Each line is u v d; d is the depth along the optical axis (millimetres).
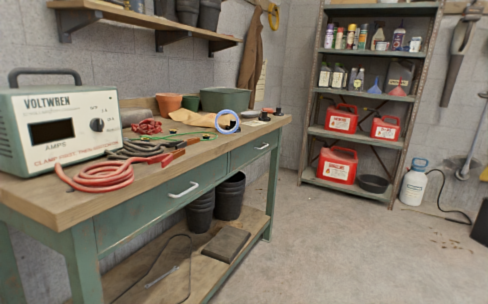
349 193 2606
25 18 808
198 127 1126
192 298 1094
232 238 1442
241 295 1362
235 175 1742
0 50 771
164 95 1193
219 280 1211
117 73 1118
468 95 2231
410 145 2514
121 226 644
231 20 1802
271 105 2757
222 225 1595
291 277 1504
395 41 2226
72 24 856
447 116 2331
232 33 1846
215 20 1354
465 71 2200
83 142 645
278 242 1796
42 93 549
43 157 568
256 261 1606
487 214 1902
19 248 914
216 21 1364
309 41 2674
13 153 533
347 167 2506
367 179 2635
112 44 1073
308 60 2725
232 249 1356
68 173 609
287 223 2024
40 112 550
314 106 2816
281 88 2927
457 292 1487
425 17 2225
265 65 2426
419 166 2395
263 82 2459
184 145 845
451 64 2136
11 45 792
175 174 722
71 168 636
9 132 518
